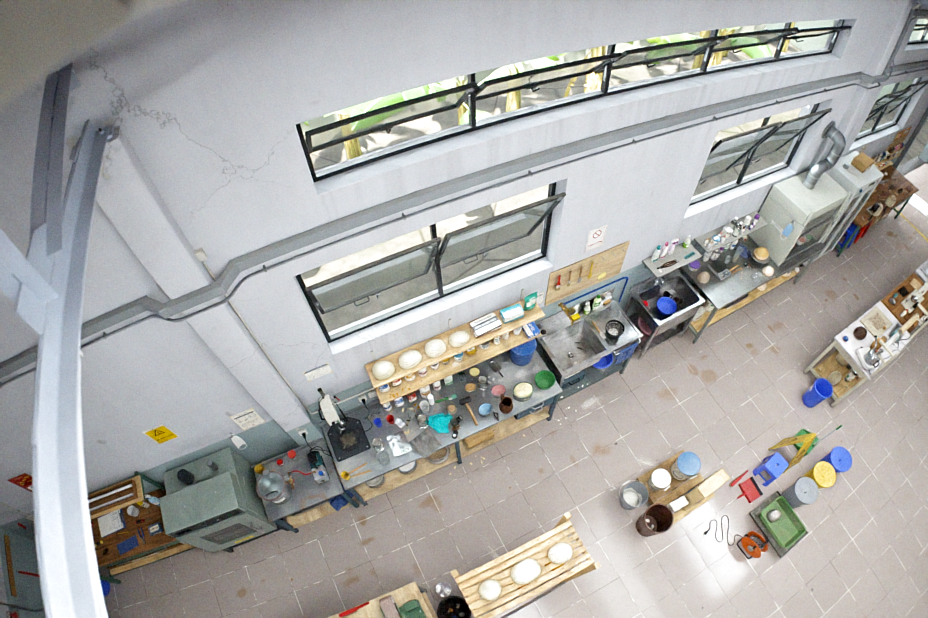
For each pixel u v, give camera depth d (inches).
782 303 247.94
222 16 66.43
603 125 127.61
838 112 185.34
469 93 101.86
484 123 116.00
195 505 140.26
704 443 203.77
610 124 128.51
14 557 128.43
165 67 67.57
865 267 263.51
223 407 143.08
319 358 147.77
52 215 46.55
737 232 204.83
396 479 191.38
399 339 160.30
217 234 97.58
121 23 14.46
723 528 180.97
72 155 65.96
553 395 186.15
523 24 93.50
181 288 97.14
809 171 200.41
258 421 158.02
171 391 125.97
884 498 180.49
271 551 177.75
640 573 172.64
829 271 261.45
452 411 180.23
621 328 198.51
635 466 199.14
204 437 150.15
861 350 188.31
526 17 92.45
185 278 95.84
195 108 75.65
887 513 176.04
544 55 101.89
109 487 141.29
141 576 166.21
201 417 141.43
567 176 137.25
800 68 147.24
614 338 198.03
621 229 172.73
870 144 233.46
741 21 118.01
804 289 253.54
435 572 175.07
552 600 168.08
